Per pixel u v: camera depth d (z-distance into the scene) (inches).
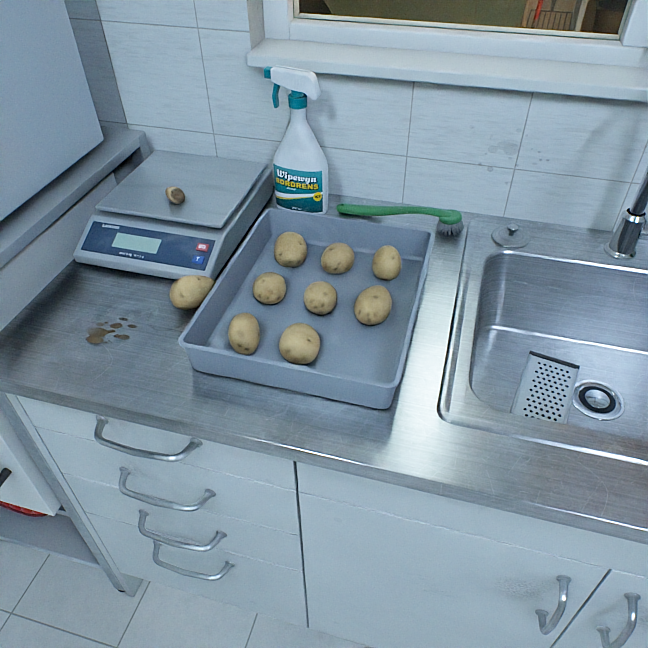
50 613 56.28
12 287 37.23
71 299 36.84
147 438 34.84
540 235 41.53
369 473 27.88
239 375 31.10
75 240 42.50
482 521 30.85
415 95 39.46
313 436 28.75
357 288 37.20
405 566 36.79
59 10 36.93
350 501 33.24
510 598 35.80
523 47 38.15
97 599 57.23
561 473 27.04
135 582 56.99
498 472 27.12
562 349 42.41
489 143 40.27
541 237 41.34
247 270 38.02
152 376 31.85
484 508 29.97
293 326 31.85
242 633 54.77
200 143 46.75
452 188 43.32
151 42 42.12
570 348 42.48
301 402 30.37
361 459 27.72
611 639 35.77
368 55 39.11
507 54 38.69
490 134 39.83
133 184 41.87
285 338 31.30
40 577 58.90
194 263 37.23
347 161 44.21
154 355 33.05
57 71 37.71
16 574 59.16
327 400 30.46
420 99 39.54
